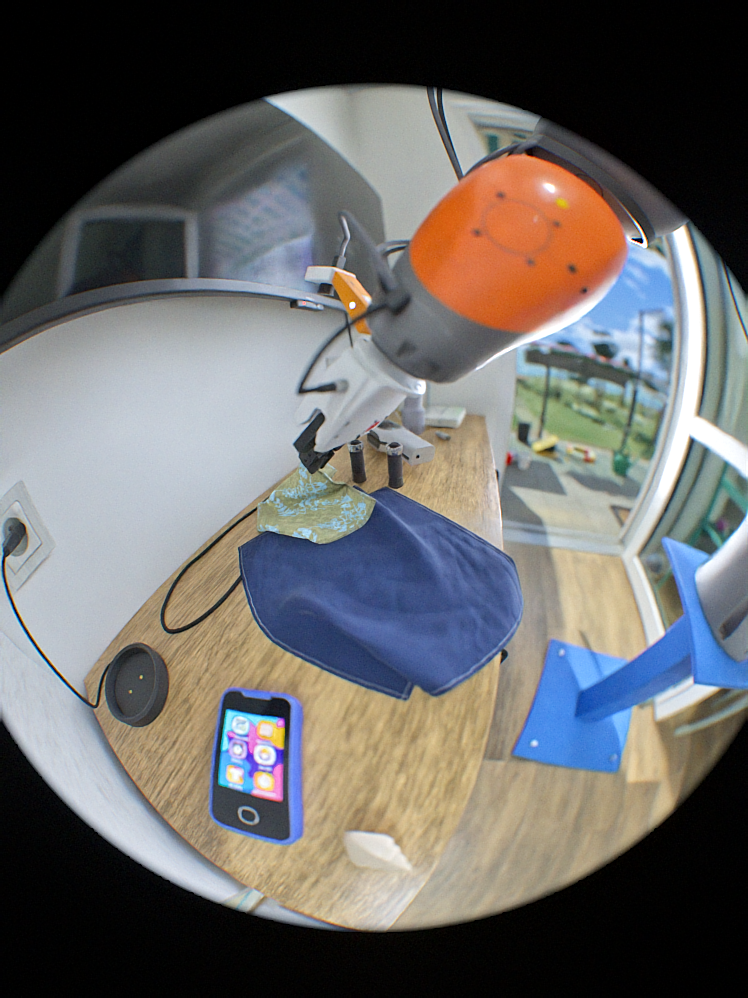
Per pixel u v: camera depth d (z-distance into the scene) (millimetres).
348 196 214
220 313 239
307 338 440
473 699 132
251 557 272
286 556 276
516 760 340
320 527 305
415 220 417
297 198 138
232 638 186
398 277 105
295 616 200
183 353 214
